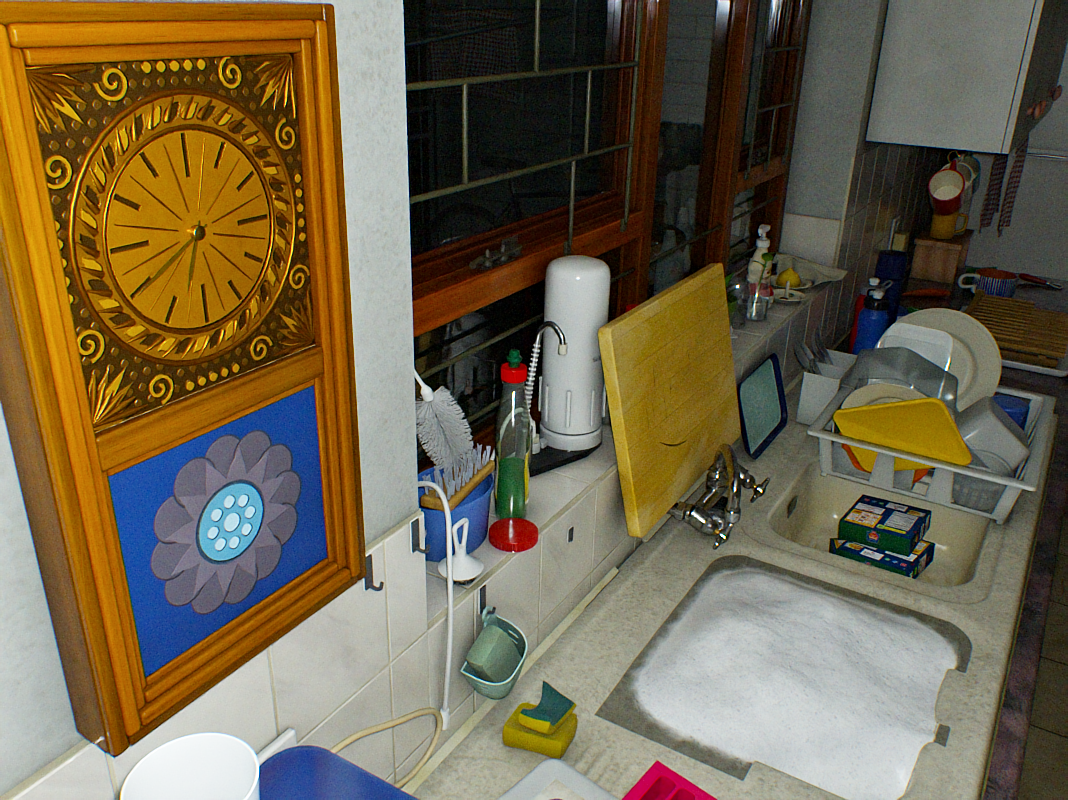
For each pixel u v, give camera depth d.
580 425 1.367
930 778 1.086
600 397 1.372
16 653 0.583
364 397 0.823
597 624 1.325
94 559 0.562
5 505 0.553
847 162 2.195
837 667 1.221
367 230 0.774
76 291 0.525
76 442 0.531
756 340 1.882
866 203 2.417
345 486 0.758
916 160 2.908
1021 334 2.396
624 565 1.459
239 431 0.660
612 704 1.186
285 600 0.733
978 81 2.062
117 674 0.598
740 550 1.520
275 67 0.610
